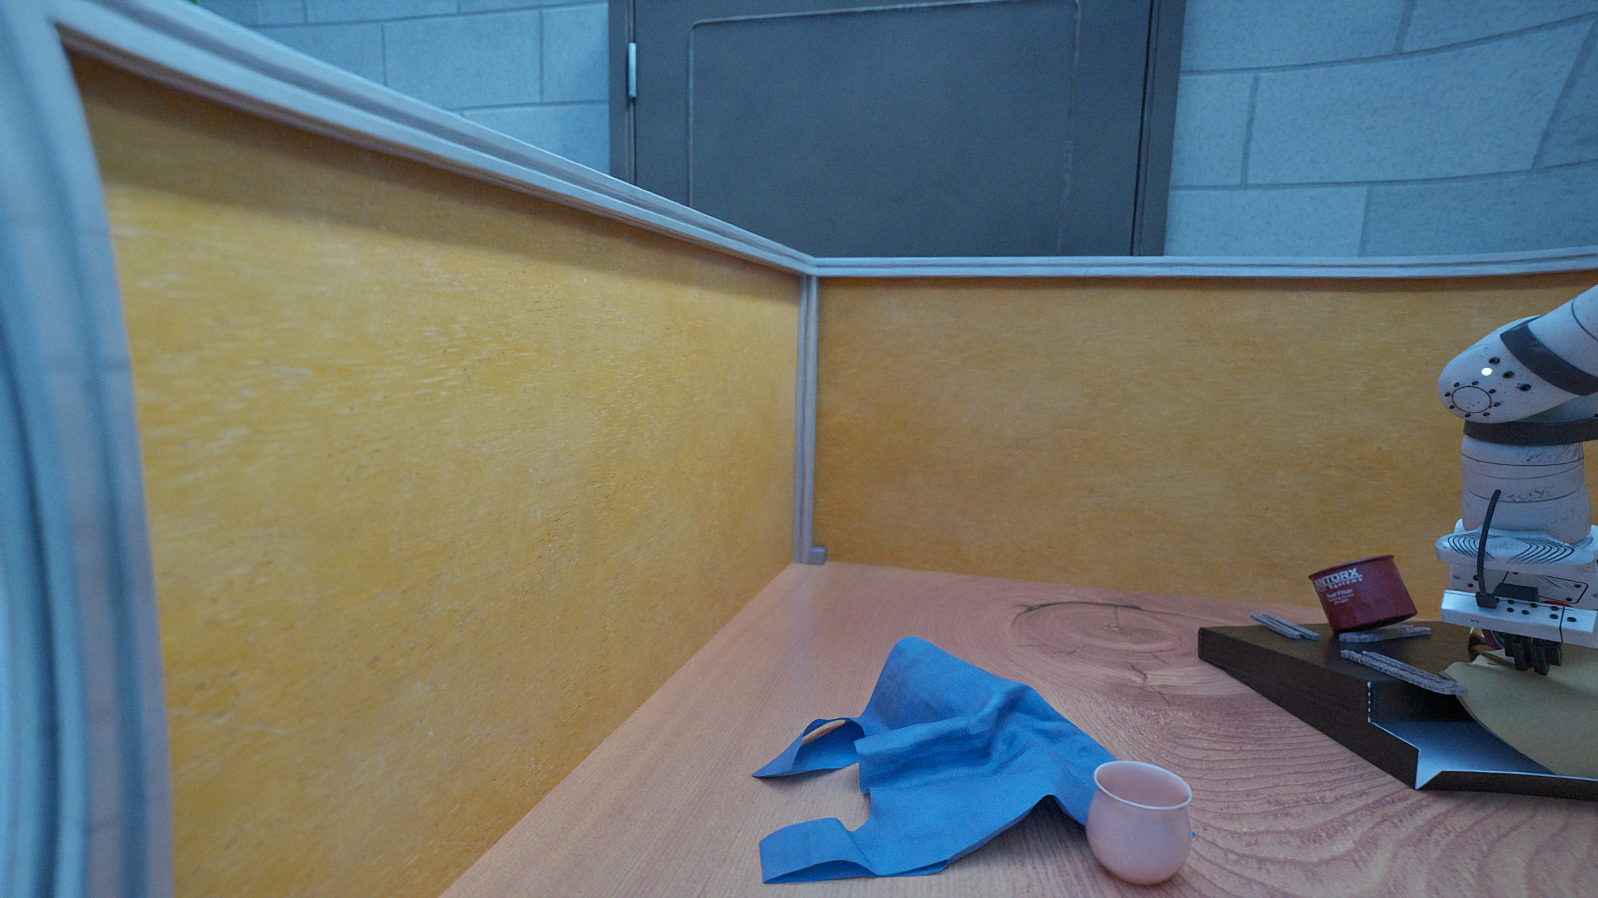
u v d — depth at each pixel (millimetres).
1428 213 1434
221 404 431
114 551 363
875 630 1221
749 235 1125
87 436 352
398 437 557
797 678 1043
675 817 741
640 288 887
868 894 644
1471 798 815
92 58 375
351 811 537
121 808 380
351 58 1913
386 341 541
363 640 539
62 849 366
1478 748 911
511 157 619
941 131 1566
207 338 422
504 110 1836
